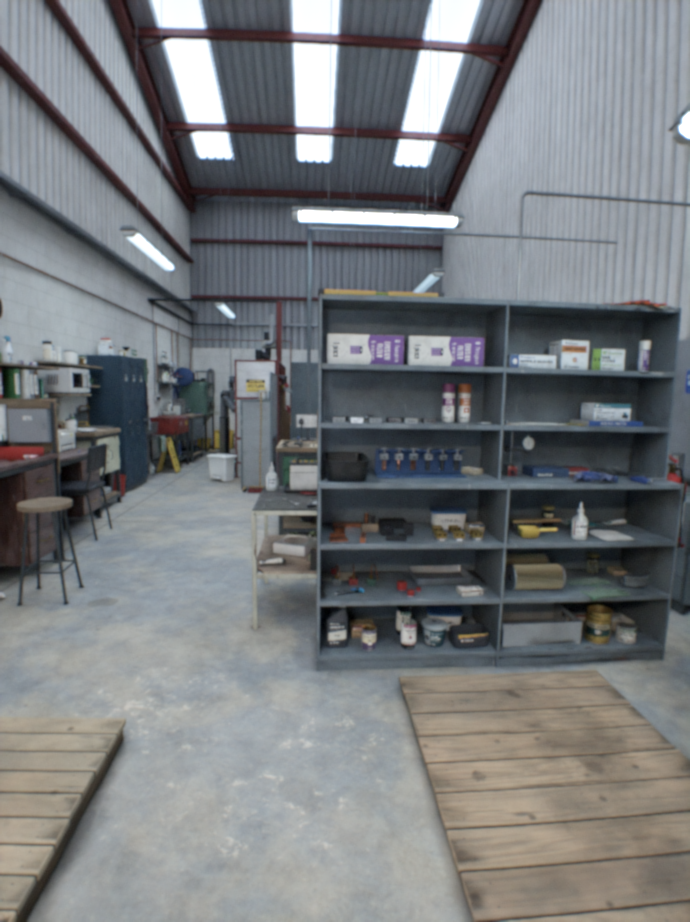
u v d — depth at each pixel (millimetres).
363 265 12333
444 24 7483
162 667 2476
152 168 9117
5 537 3478
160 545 4471
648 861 1374
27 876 1251
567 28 6085
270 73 8380
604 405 2629
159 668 2466
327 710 2164
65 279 5888
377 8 7236
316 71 8381
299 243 11993
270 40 7596
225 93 8783
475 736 1935
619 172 5147
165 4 7159
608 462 2861
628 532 2669
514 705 2135
